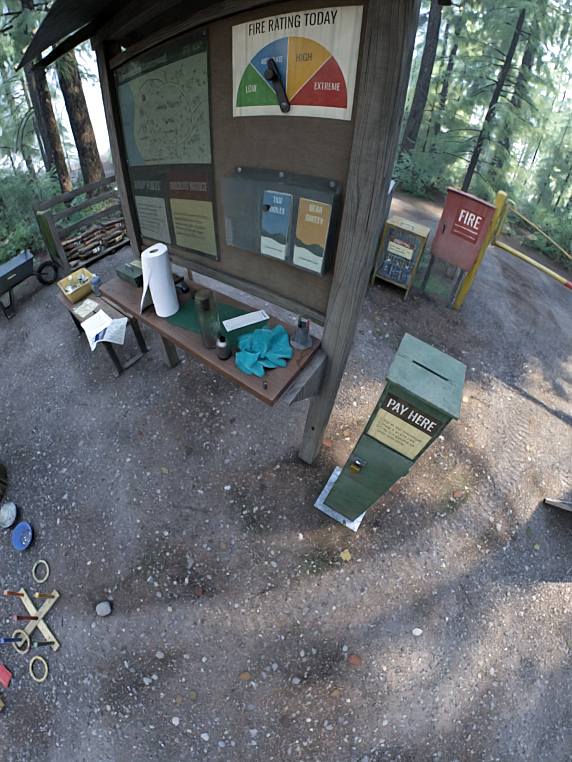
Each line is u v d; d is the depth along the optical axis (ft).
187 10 1.898
